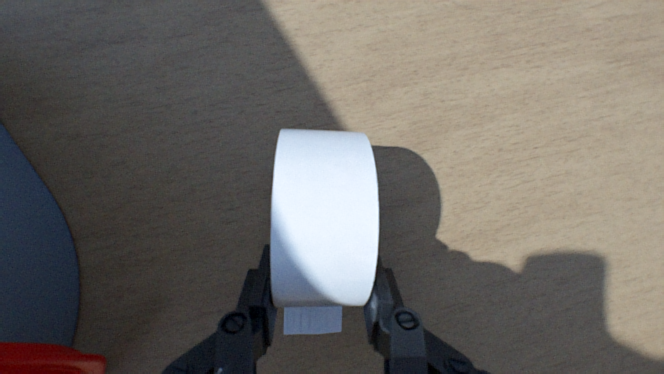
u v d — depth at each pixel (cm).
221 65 19.8
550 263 22.3
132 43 19.2
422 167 21.3
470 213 21.6
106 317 18.8
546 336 22.2
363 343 20.7
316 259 11.0
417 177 21.2
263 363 19.9
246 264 19.8
